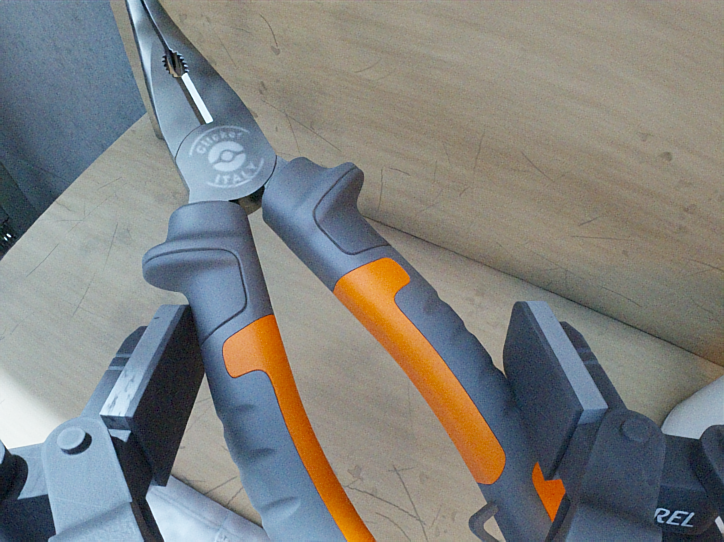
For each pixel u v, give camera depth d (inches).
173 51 4.99
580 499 2.13
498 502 3.91
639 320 9.51
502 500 3.85
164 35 5.06
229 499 7.49
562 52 5.90
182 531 6.98
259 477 3.50
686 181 6.47
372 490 7.75
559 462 3.27
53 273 9.64
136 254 10.06
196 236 3.99
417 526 7.45
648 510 2.21
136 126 12.39
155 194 11.04
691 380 9.15
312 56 7.84
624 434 2.64
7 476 2.42
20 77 18.66
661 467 2.45
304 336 9.27
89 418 2.77
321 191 4.35
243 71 8.81
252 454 3.56
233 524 7.13
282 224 4.46
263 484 3.48
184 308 3.96
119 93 16.48
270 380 3.74
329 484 3.57
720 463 2.41
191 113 4.71
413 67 7.19
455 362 4.08
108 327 9.05
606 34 5.39
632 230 7.75
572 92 6.31
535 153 7.48
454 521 7.51
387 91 7.80
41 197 31.15
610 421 2.80
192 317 4.15
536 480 3.82
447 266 10.40
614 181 7.16
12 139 25.07
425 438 8.30
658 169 6.57
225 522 7.13
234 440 3.62
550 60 6.08
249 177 4.56
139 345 3.51
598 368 3.53
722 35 4.61
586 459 2.71
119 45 14.21
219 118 4.75
